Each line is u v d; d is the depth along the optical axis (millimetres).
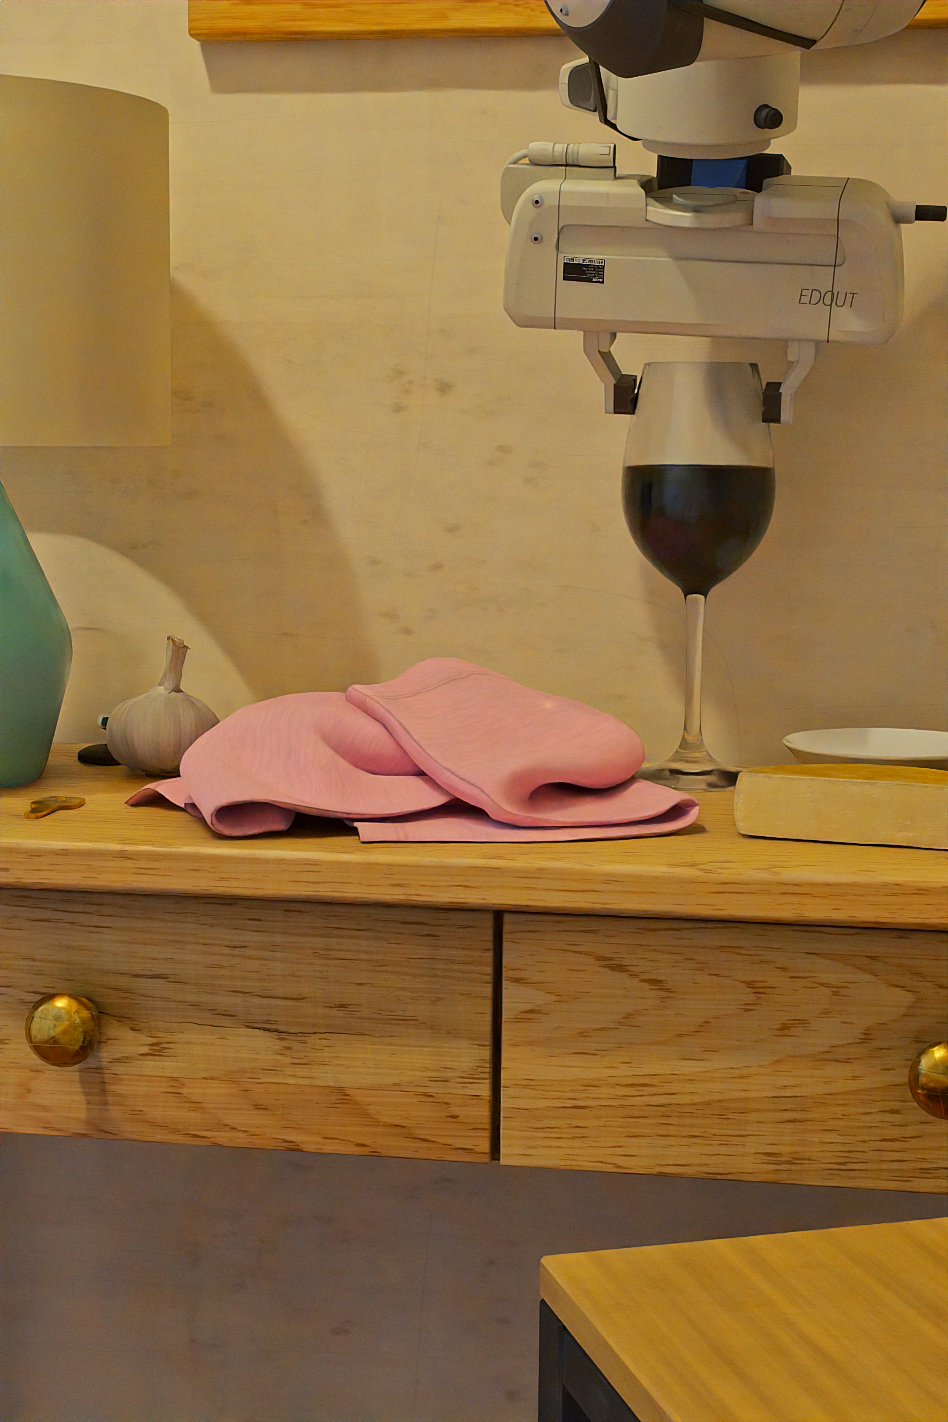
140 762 1172
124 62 1266
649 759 1267
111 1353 1369
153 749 1164
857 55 1199
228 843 998
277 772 1049
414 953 999
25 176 1035
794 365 1130
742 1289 792
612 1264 814
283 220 1262
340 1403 1348
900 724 1241
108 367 1080
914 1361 732
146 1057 1027
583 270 1114
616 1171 997
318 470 1277
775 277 1094
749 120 1046
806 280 1091
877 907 940
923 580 1229
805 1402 700
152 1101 1029
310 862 979
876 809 1003
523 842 1007
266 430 1279
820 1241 839
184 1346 1361
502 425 1256
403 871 972
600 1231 1307
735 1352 738
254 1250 1345
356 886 977
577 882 960
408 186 1248
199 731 1170
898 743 1206
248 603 1294
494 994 1001
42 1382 1380
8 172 1030
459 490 1265
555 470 1255
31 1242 1369
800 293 1094
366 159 1250
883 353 1217
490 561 1267
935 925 937
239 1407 1360
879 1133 975
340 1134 1016
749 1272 807
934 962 961
